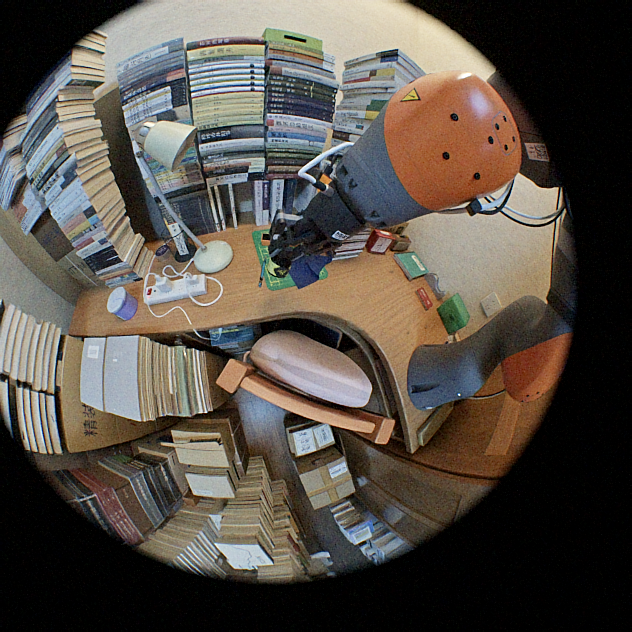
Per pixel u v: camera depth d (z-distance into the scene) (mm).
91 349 187
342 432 496
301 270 482
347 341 1060
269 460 520
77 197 128
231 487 202
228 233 601
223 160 375
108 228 256
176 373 336
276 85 193
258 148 367
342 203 132
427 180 57
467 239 274
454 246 350
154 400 208
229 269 489
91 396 114
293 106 257
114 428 176
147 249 497
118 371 185
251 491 217
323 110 267
